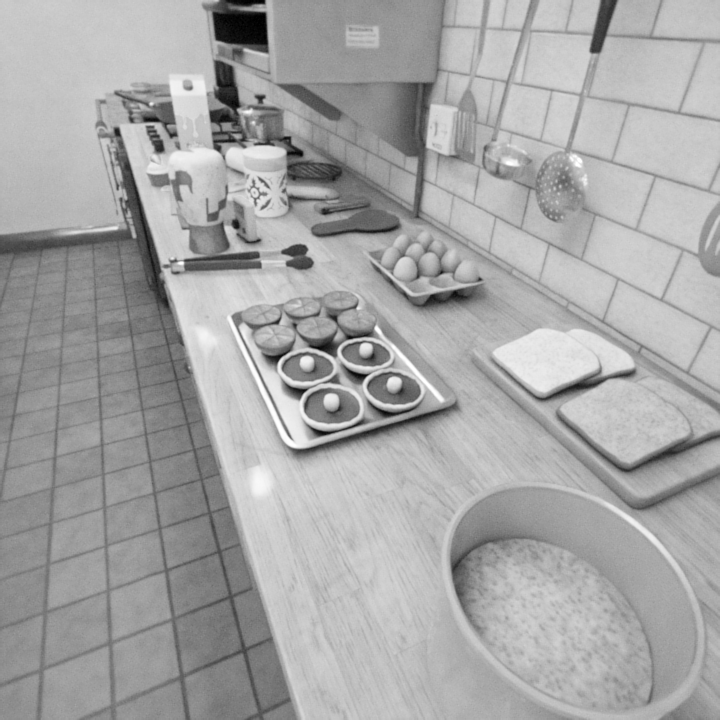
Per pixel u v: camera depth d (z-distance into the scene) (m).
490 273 0.977
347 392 0.624
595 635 0.340
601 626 0.344
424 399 0.644
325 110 1.524
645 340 0.739
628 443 0.535
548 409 0.607
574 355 0.654
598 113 0.729
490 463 0.556
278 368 0.655
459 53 0.978
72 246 3.280
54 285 2.816
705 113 0.598
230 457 0.550
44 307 2.608
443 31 1.008
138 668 1.198
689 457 0.547
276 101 2.091
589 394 0.598
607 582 0.371
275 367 0.691
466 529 0.356
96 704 1.133
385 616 0.410
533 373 0.640
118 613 1.305
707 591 0.438
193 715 1.122
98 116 2.423
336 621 0.405
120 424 1.896
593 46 0.642
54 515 1.549
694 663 0.269
